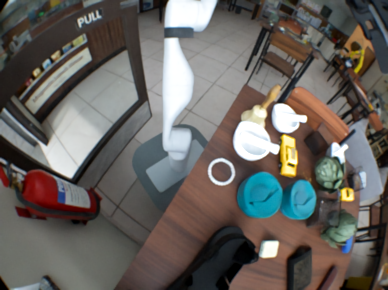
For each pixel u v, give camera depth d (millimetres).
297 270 225
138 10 2824
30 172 203
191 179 333
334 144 404
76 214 333
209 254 199
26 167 300
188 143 510
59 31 219
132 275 208
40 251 127
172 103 400
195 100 1433
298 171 382
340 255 249
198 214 299
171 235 270
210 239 261
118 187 964
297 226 304
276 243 262
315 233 295
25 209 176
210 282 208
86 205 419
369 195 585
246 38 2543
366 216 1057
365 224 992
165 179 753
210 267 225
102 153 852
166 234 269
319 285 200
